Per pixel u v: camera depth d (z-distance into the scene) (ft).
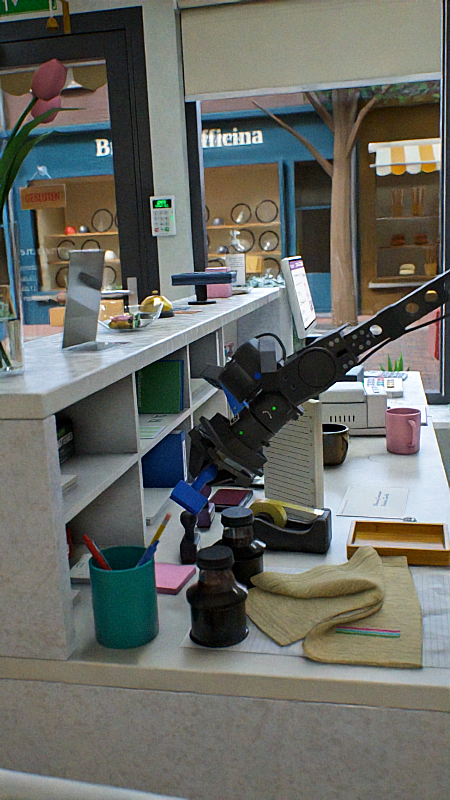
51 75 2.810
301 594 3.231
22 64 10.904
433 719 2.614
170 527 4.208
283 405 3.279
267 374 3.194
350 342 3.189
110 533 3.973
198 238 11.139
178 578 3.468
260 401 3.311
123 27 10.497
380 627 2.968
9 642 2.903
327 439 5.127
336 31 9.899
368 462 5.273
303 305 7.522
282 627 3.000
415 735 2.639
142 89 10.619
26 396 2.681
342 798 2.747
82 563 3.689
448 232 10.424
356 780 2.721
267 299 7.791
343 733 2.694
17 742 2.989
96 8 10.519
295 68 10.091
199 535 3.821
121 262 11.195
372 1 9.746
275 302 8.923
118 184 10.971
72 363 3.381
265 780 2.796
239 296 7.605
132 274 11.198
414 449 5.430
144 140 10.756
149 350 3.891
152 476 4.839
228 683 2.747
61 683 2.896
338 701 2.673
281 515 3.832
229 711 2.769
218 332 5.865
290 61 10.086
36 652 2.887
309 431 4.114
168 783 2.885
